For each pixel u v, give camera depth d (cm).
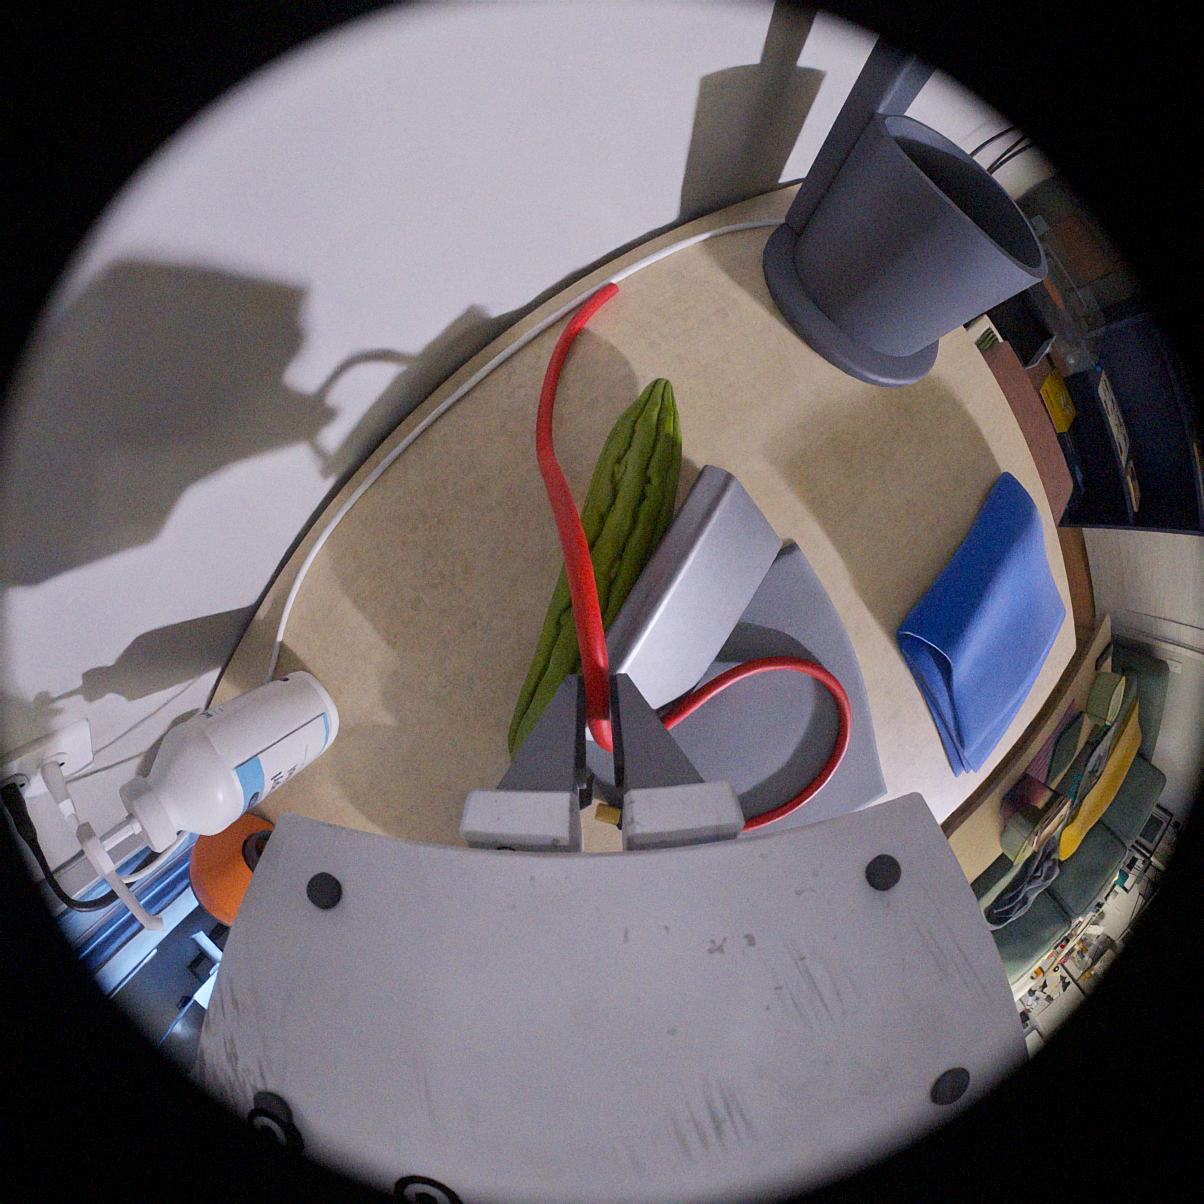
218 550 12.6
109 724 9.5
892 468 15.3
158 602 10.4
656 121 6.7
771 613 16.7
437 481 16.8
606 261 15.2
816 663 16.9
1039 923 45.1
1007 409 13.7
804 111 6.3
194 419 7.0
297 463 13.4
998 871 66.4
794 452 15.7
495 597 17.4
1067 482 18.2
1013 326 30.4
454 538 17.1
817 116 6.6
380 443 17.4
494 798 6.5
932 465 15.1
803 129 7.8
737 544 13.0
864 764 17.6
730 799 6.4
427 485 16.8
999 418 14.0
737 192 13.0
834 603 16.6
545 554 17.0
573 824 6.2
